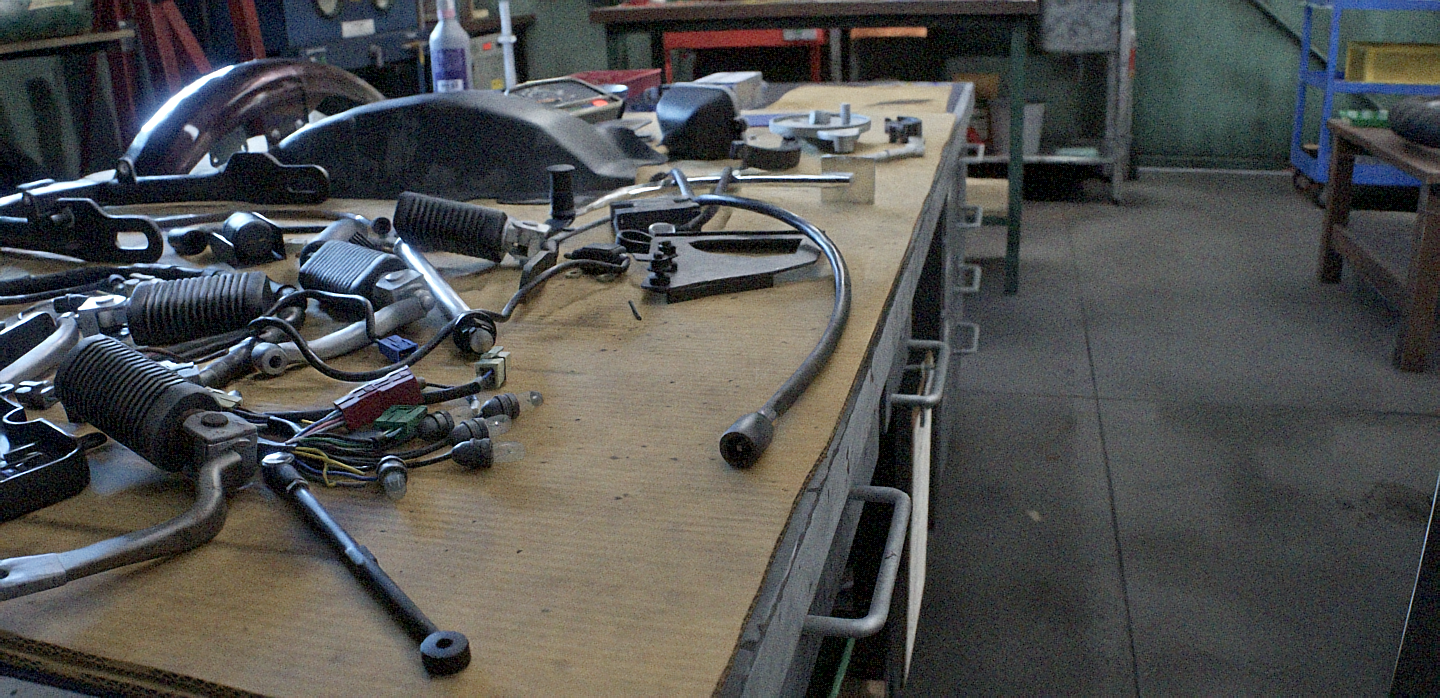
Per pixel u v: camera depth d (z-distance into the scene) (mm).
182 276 855
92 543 456
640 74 2287
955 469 2135
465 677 362
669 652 373
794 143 1260
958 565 1795
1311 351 2661
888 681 1250
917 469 1078
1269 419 2281
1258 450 2141
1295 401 2366
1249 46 4734
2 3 2385
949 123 1540
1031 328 2917
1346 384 2444
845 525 682
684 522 461
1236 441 2187
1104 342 2789
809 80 5013
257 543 454
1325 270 3202
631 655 372
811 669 584
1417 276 2417
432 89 4476
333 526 448
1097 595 1683
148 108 3122
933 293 1595
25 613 402
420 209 846
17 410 558
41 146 3169
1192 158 4928
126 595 415
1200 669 1484
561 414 579
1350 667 1458
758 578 417
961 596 1705
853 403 610
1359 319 2880
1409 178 4003
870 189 1034
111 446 559
